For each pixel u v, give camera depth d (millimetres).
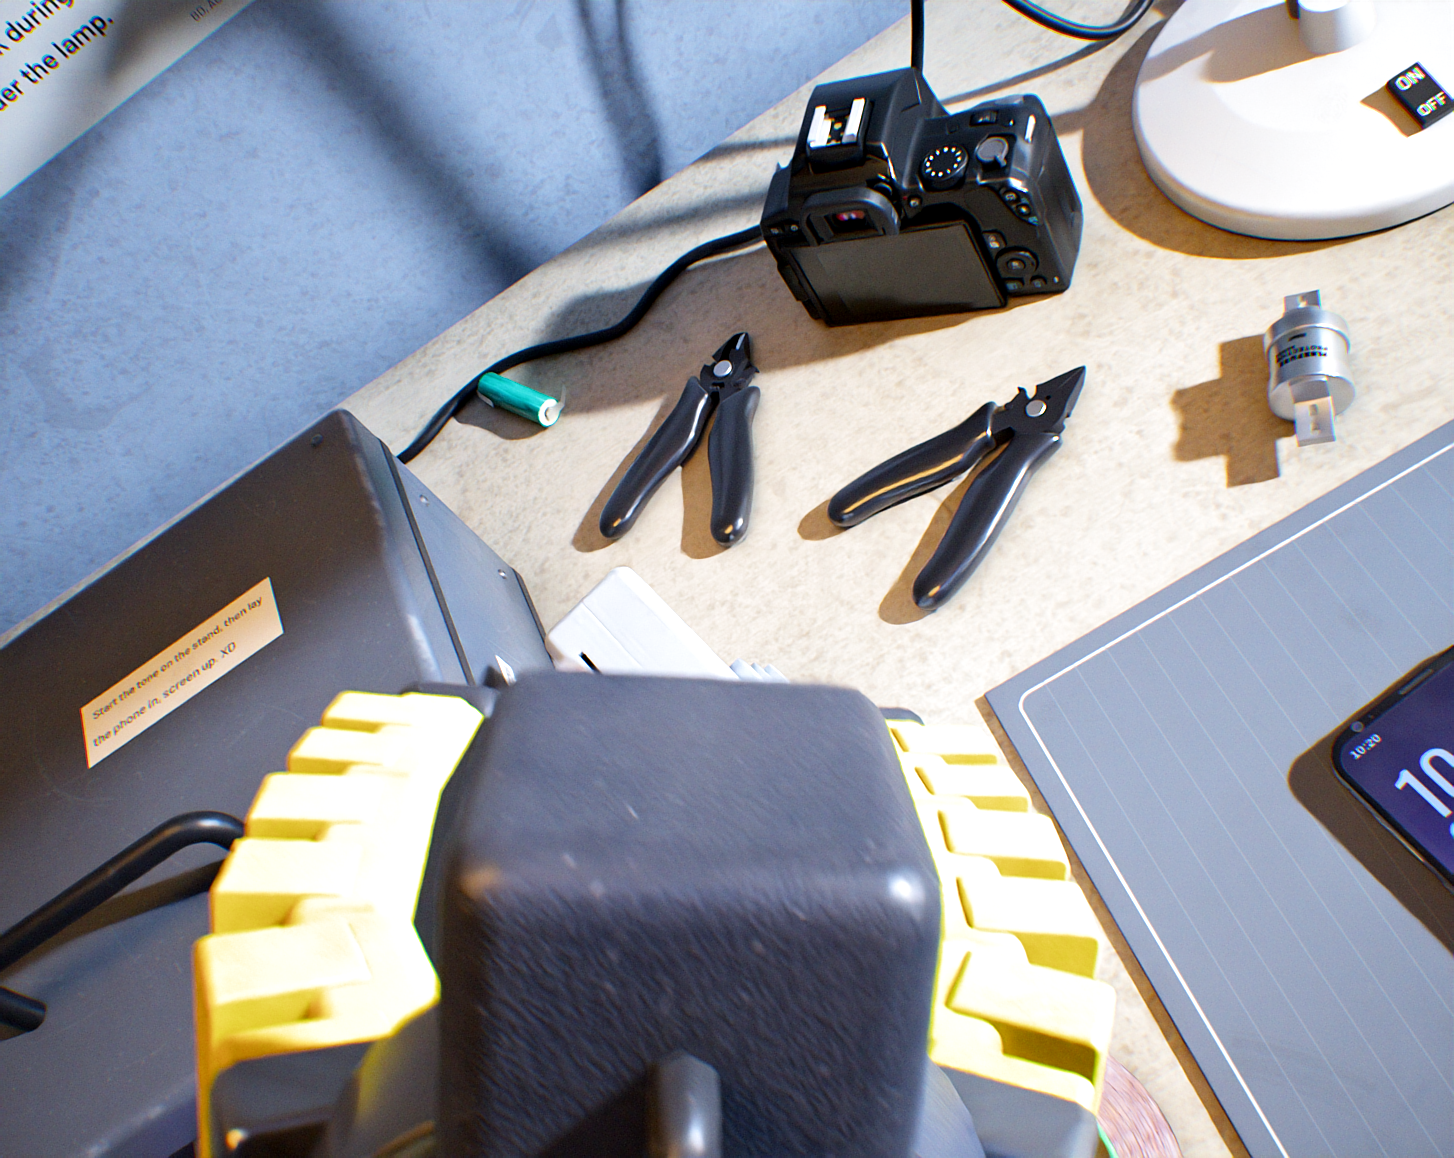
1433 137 584
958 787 161
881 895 68
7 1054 516
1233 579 550
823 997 69
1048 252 633
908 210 629
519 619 660
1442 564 518
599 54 775
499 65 762
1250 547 553
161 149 735
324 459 599
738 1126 71
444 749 165
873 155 620
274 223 781
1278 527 552
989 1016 121
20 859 562
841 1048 70
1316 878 486
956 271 650
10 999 506
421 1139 88
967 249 637
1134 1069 485
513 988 69
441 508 653
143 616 601
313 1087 104
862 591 624
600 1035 69
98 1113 485
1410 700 491
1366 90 601
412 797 152
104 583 624
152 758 557
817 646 620
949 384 658
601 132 806
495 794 73
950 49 764
